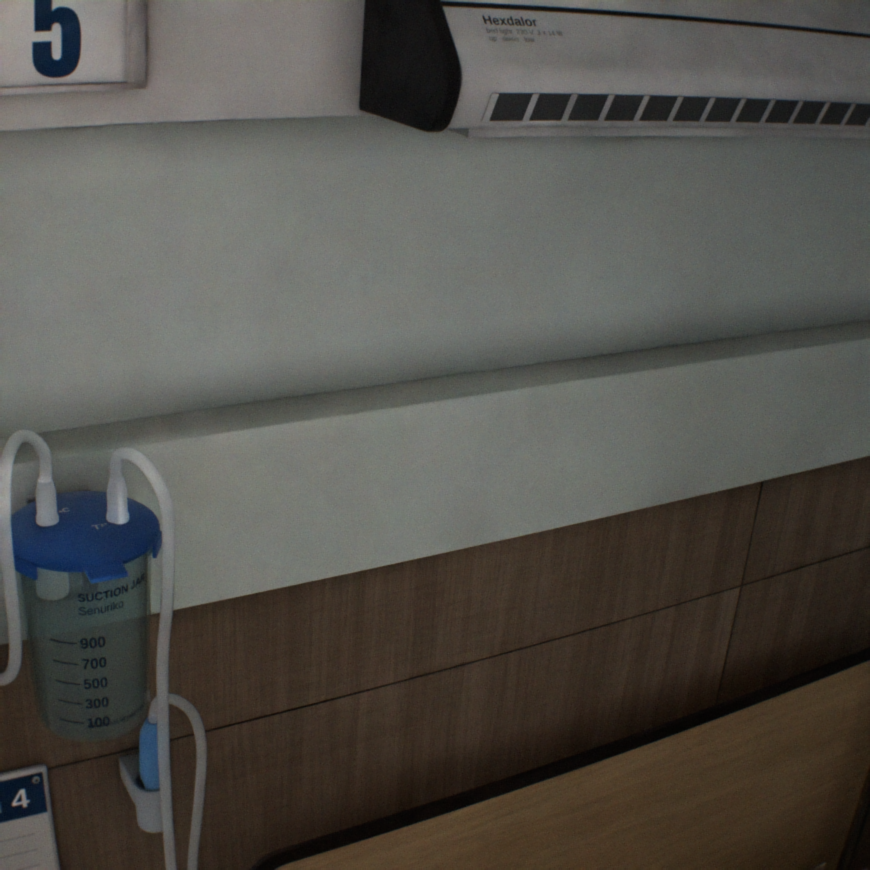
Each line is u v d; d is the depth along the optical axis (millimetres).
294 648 1165
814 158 1296
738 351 1285
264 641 1144
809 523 1512
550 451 1181
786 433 1357
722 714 1419
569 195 1147
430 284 1106
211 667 1124
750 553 1471
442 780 1344
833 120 1043
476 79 835
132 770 1092
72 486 940
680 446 1273
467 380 1143
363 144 1018
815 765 1571
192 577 1028
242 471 1014
